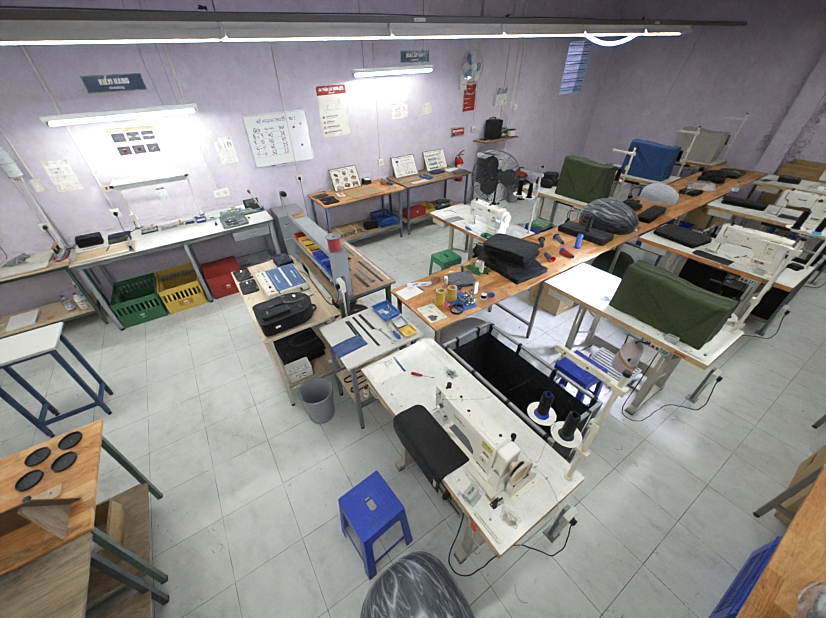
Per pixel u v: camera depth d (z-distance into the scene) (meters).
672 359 2.635
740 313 3.347
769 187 4.658
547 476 1.542
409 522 2.097
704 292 2.145
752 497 2.141
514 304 3.879
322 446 2.533
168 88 3.520
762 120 5.391
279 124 4.229
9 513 1.228
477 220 3.973
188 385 3.068
